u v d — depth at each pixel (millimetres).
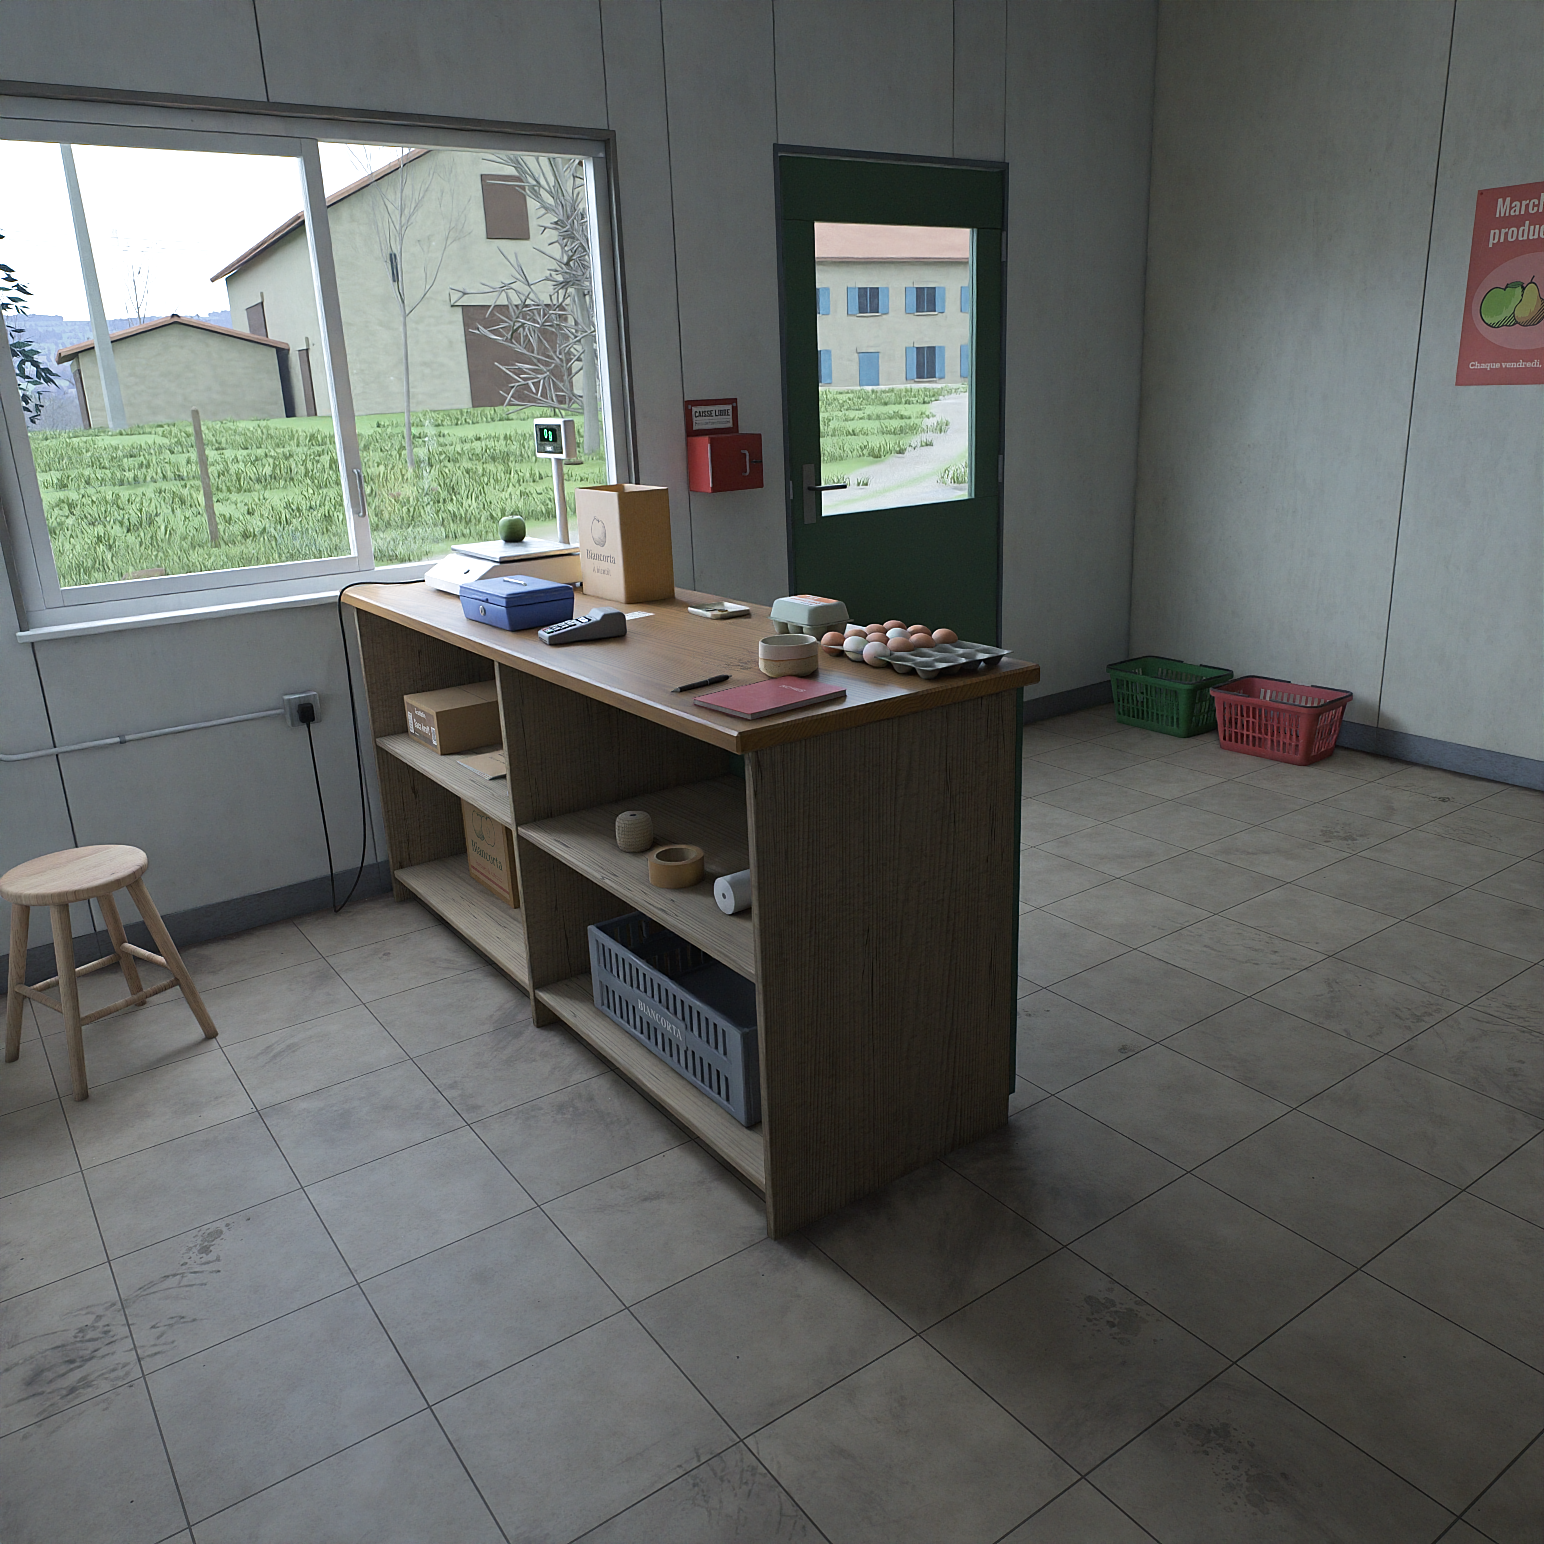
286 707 3412
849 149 4088
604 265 3723
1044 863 3736
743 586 4229
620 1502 1666
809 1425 1775
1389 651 4510
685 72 3705
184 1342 1980
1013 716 2211
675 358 3893
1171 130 4798
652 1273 2090
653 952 2819
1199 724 5075
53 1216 2300
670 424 3933
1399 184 4156
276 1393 1871
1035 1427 1756
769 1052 2050
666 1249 2146
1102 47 4625
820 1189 2192
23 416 2970
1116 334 5001
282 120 3145
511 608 2681
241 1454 1766
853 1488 1672
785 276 4064
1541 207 3829
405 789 3586
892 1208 2227
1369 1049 2671
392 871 3619
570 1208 2263
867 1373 1863
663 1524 1631
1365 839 3819
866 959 2133
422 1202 2297
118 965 3313
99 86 2886
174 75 2966
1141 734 4982
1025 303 4683
